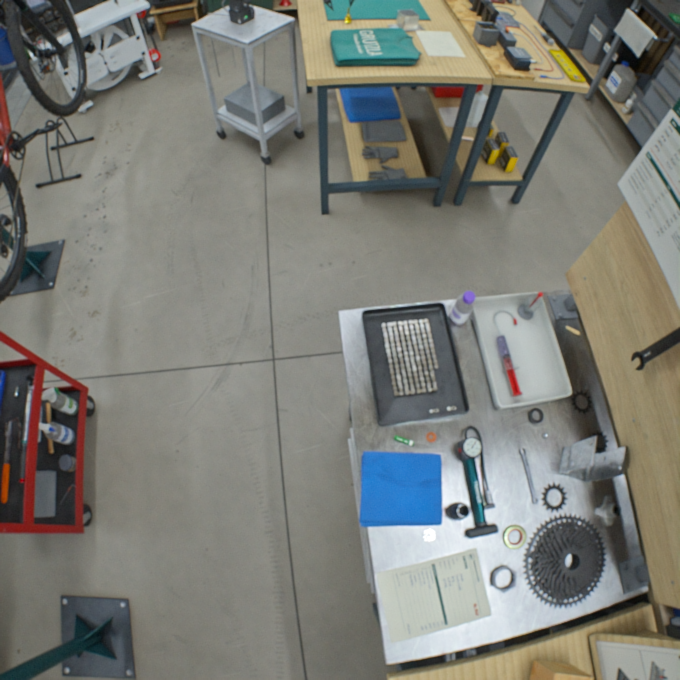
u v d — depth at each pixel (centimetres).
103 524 155.8
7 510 114.1
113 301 199.8
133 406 178.0
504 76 149.0
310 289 204.5
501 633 70.3
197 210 224.2
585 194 238.8
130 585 146.1
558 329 98.4
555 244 220.7
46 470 151.1
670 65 194.3
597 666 65.1
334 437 175.5
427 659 120.7
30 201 229.4
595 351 84.2
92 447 169.3
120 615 139.6
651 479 66.8
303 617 145.0
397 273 209.4
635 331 70.6
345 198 228.9
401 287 206.1
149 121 258.5
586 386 92.4
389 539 78.5
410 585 74.7
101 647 131.2
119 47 244.4
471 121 226.5
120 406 177.8
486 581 74.9
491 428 88.2
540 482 83.3
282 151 244.2
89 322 194.6
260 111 204.2
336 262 211.2
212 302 200.5
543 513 80.5
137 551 152.3
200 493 164.0
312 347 192.1
